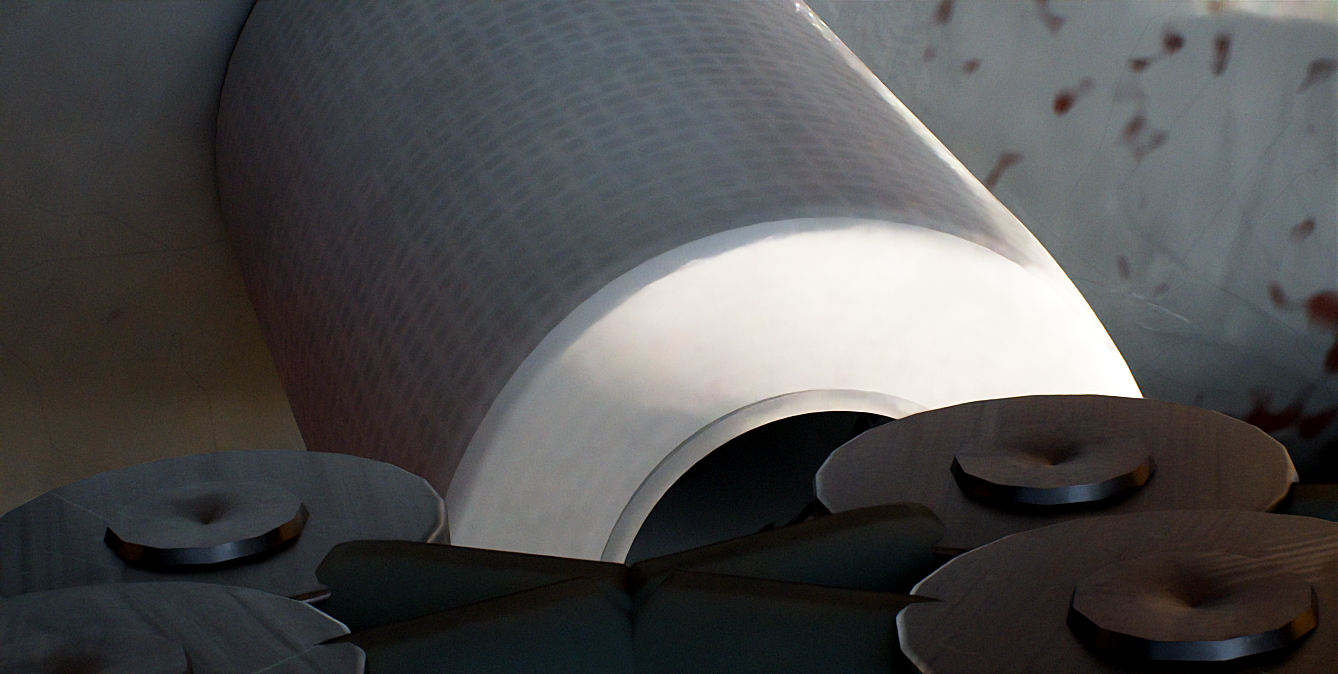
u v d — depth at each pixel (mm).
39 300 247
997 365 182
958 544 108
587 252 179
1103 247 269
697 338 177
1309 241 273
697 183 182
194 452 255
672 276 175
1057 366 183
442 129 202
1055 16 260
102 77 242
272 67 230
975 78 260
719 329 177
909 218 179
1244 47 265
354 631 107
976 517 111
